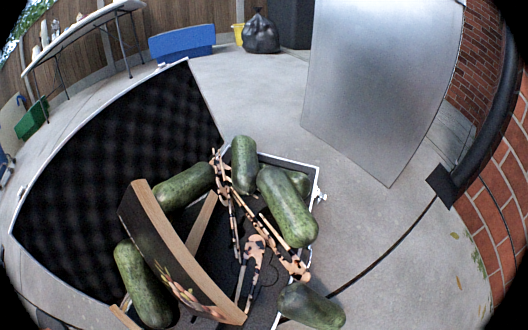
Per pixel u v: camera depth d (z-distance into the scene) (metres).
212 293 0.128
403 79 0.252
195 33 1.203
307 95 0.490
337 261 0.279
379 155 0.381
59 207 0.108
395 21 0.197
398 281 0.223
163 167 0.275
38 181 0.080
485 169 0.188
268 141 0.524
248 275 0.223
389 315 0.175
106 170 0.179
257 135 0.544
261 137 0.537
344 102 0.402
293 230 0.226
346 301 0.219
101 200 0.169
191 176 0.271
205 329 0.156
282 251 0.250
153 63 1.470
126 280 0.143
